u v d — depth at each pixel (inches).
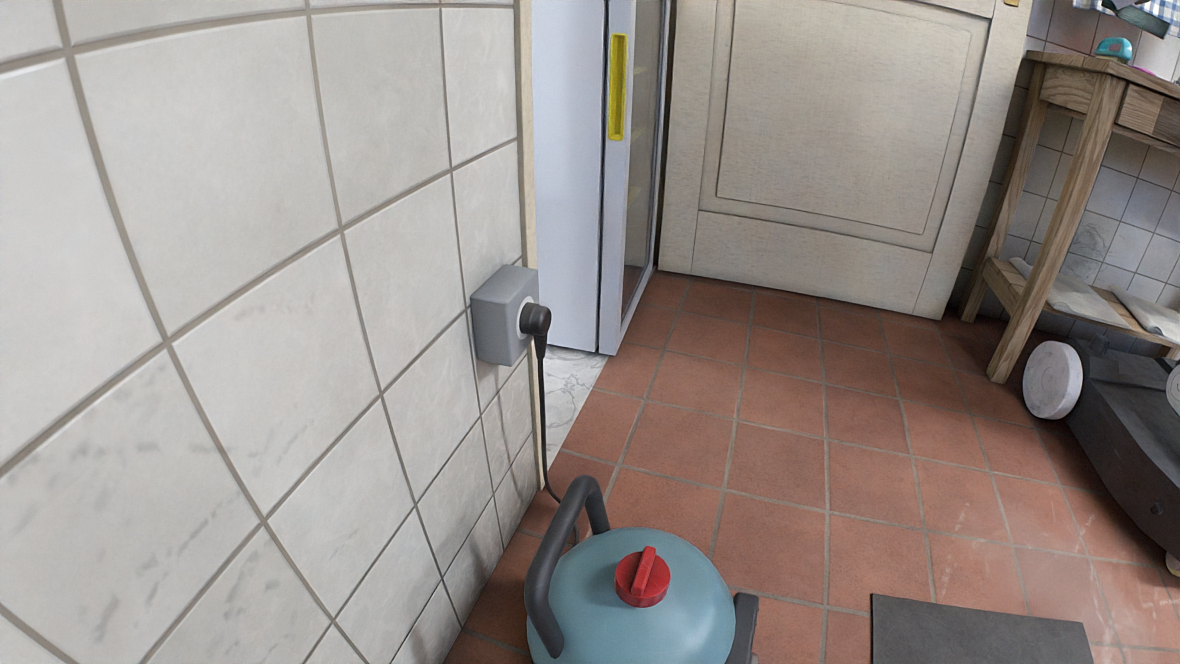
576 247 42.96
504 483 29.45
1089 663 21.26
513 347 22.42
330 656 15.51
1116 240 45.33
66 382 6.64
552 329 48.43
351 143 12.78
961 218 48.41
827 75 45.46
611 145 37.23
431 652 23.54
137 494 8.33
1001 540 30.32
